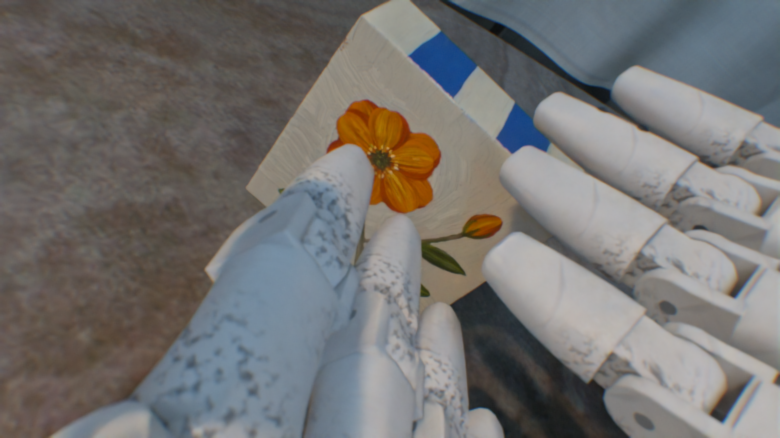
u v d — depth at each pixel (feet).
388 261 0.300
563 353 0.247
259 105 0.736
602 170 0.339
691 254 0.270
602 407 0.824
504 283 0.263
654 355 0.231
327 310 0.188
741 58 1.655
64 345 0.436
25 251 0.457
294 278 0.176
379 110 0.510
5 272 0.438
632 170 0.324
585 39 1.570
